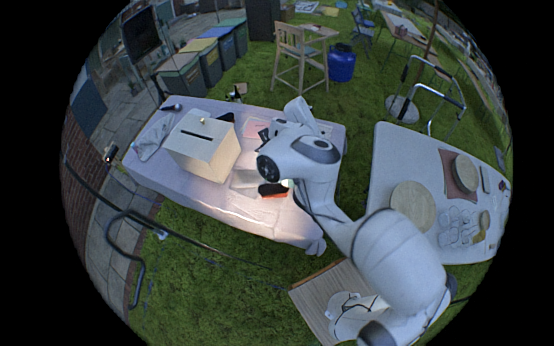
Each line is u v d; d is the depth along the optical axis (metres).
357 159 1.801
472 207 0.749
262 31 2.903
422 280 0.175
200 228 1.487
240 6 4.754
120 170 1.766
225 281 1.262
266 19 2.676
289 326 1.091
